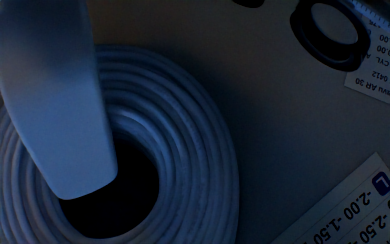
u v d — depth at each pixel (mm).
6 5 497
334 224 607
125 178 614
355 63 522
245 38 651
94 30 649
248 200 612
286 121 632
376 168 621
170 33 650
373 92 640
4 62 463
